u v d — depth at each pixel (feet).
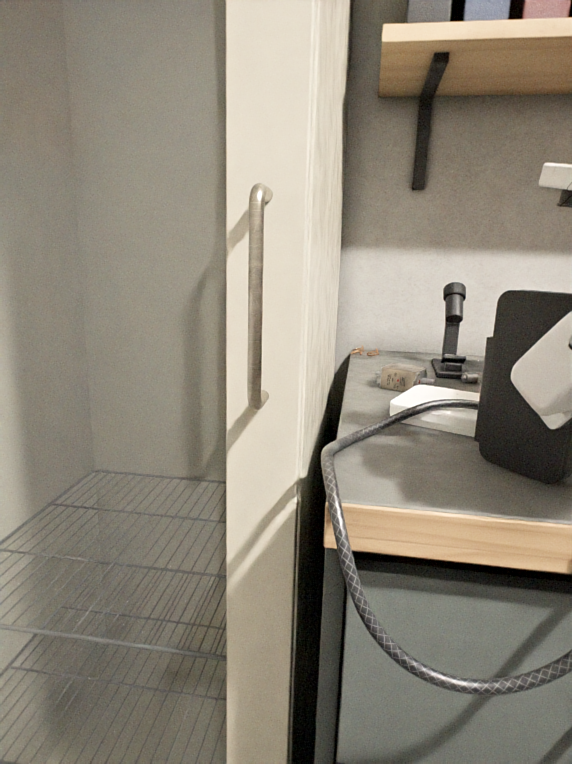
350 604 1.346
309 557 2.176
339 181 2.573
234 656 1.755
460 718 1.378
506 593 1.271
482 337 3.147
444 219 3.020
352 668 1.392
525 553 1.184
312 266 1.543
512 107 2.831
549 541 1.168
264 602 1.685
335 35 1.819
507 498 1.272
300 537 1.714
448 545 1.208
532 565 1.188
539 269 3.006
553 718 1.334
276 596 1.673
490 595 1.279
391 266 3.129
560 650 1.285
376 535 1.230
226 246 1.429
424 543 1.216
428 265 3.095
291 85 1.305
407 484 1.335
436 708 1.382
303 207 1.371
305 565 1.994
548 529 1.162
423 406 1.740
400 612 1.329
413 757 1.431
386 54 2.297
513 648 1.304
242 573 1.672
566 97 2.781
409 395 1.944
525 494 1.296
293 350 1.468
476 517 1.184
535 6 2.090
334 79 1.895
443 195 2.990
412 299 3.156
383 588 1.320
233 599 1.701
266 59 1.299
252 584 1.676
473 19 2.134
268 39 1.288
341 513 1.188
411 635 1.340
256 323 1.327
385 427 1.699
